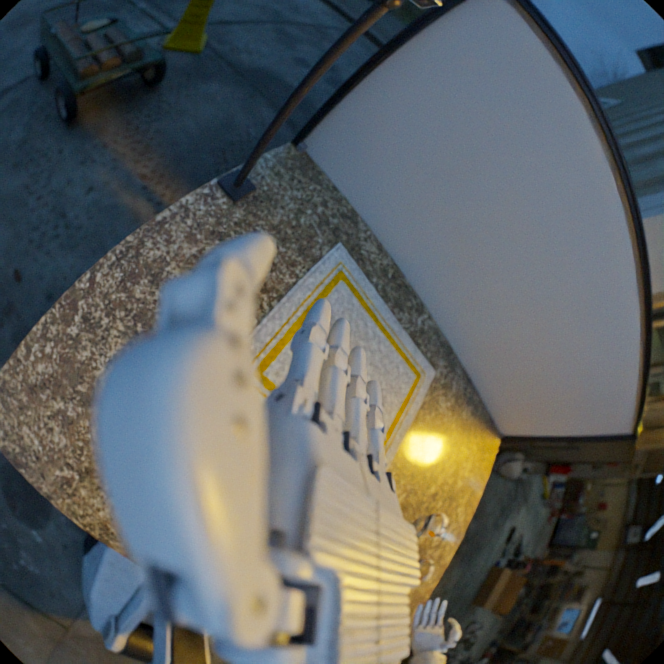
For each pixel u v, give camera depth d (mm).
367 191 618
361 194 634
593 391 586
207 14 889
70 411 284
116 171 919
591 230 364
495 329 689
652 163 361
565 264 449
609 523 4072
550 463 2230
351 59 2223
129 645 307
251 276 57
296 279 550
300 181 591
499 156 393
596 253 384
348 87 421
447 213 548
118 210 932
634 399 487
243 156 1330
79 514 249
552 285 501
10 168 543
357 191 633
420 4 150
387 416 633
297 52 1739
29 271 669
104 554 455
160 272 400
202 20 924
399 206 603
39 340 265
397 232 660
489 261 568
